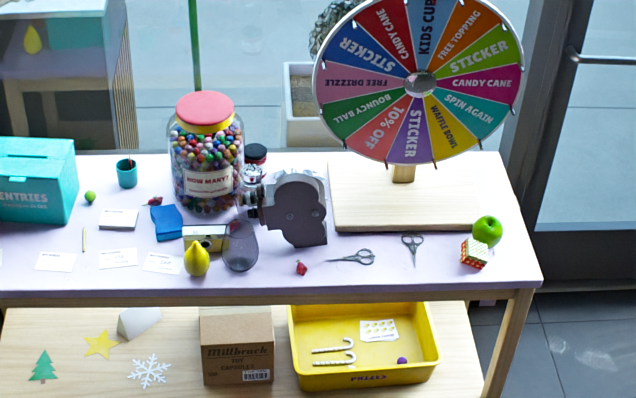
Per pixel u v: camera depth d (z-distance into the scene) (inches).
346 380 96.40
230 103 82.56
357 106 81.91
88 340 101.18
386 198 88.24
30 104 108.24
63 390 95.66
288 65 122.65
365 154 85.79
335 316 105.60
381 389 98.17
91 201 87.09
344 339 102.70
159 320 104.16
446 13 75.85
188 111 81.27
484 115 83.60
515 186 109.28
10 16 99.17
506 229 87.39
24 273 79.80
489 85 81.30
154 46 166.01
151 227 85.26
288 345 102.34
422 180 90.61
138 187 89.58
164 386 96.99
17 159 82.50
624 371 112.24
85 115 110.10
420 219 86.15
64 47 103.21
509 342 89.43
